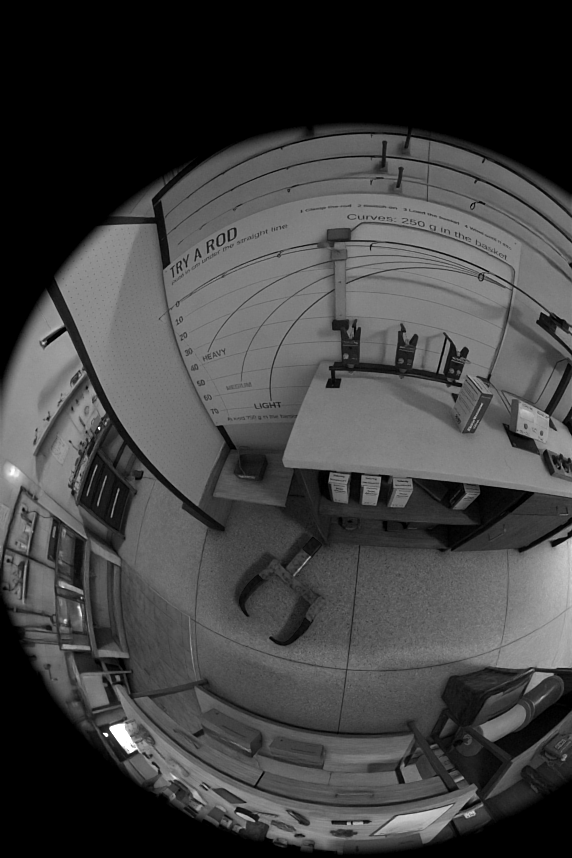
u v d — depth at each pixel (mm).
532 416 412
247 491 1036
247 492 1034
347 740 363
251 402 835
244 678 695
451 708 447
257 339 552
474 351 514
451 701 505
